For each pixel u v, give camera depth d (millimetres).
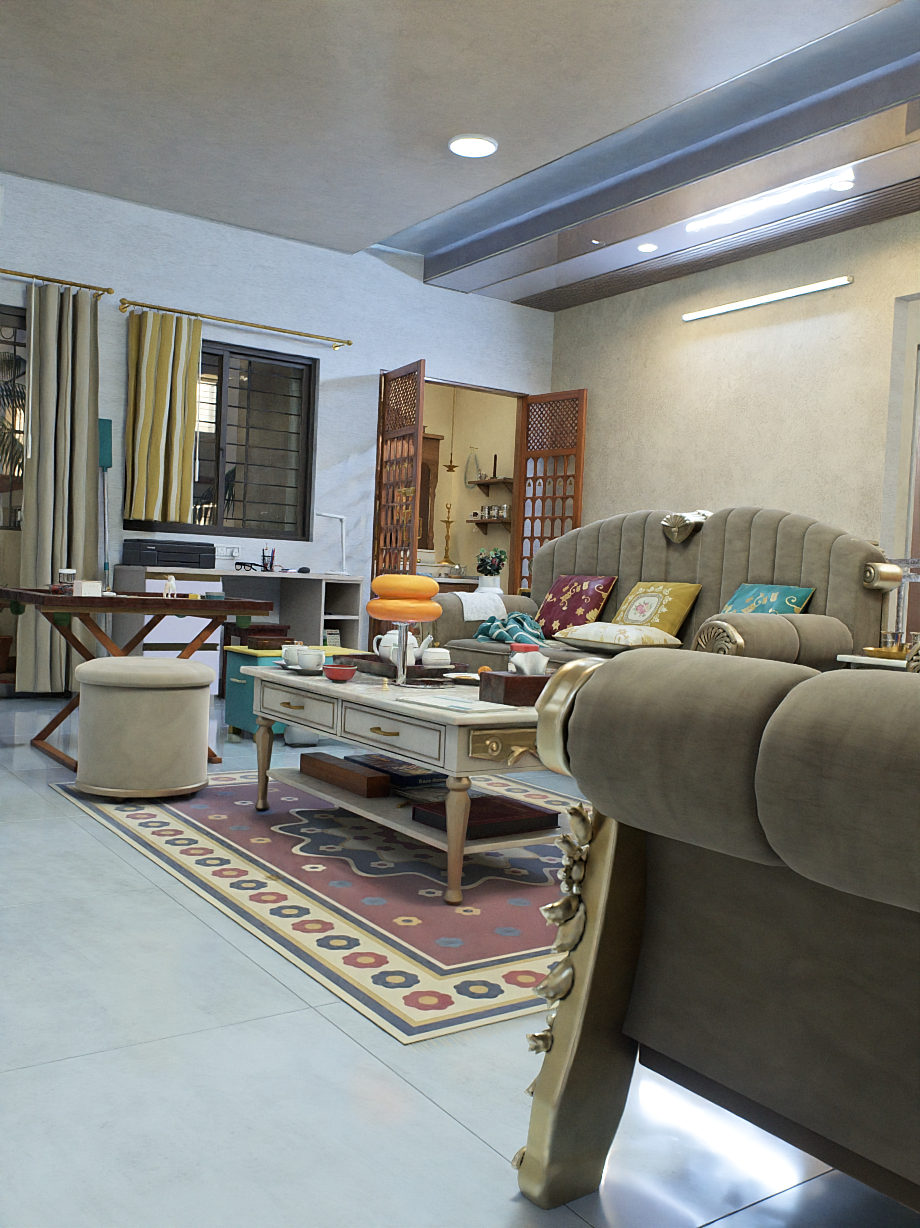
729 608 4261
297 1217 1268
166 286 6158
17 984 1924
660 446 6856
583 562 5206
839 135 4546
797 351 5993
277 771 3354
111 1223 1241
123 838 2961
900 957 1094
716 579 4547
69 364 5687
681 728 1118
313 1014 1853
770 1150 1470
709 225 5756
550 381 7770
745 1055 1224
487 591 5485
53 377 5651
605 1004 1344
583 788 1259
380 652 3483
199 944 2171
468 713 2455
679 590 4615
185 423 6103
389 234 6402
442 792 3043
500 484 8257
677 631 4564
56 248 5809
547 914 1336
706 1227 1286
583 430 7228
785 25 3844
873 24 3992
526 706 2645
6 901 2387
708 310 6484
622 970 1359
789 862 1051
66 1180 1323
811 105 4588
